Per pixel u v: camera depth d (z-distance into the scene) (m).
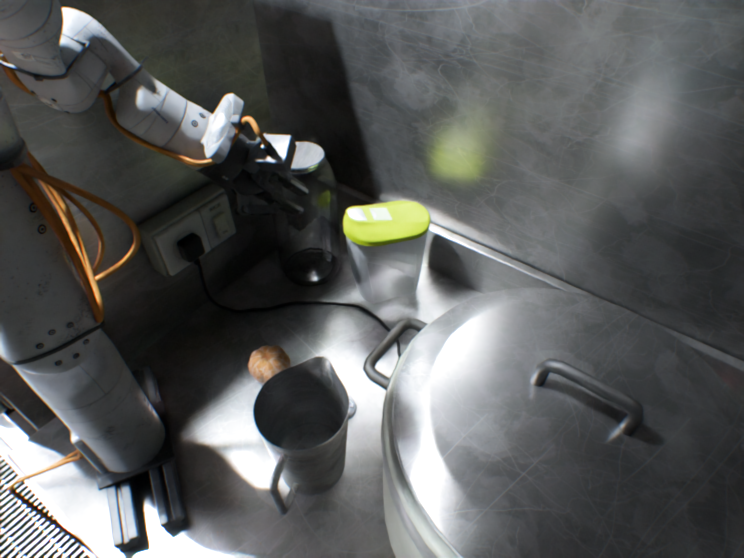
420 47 0.764
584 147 0.702
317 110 0.981
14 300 0.427
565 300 0.602
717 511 0.425
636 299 0.798
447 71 0.761
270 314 0.932
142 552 0.644
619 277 0.793
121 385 0.592
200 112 0.614
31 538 1.438
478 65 0.725
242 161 0.652
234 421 0.776
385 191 1.001
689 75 0.577
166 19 0.672
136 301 0.841
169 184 0.793
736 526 0.419
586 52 0.629
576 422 0.469
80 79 0.519
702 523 0.417
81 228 0.703
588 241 0.788
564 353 0.530
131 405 0.619
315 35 0.873
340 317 0.928
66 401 0.545
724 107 0.575
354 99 0.906
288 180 0.743
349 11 0.803
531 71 0.684
